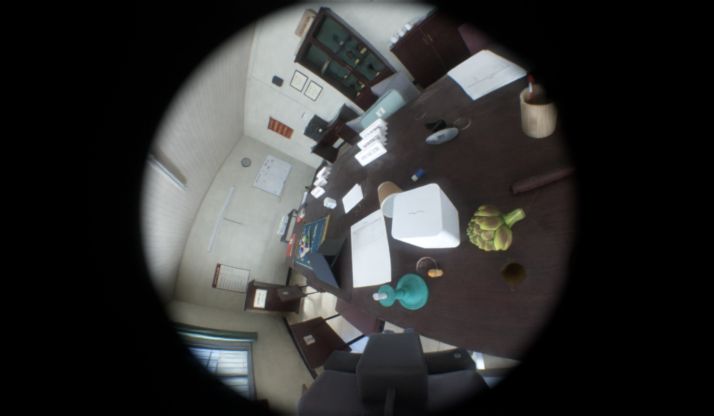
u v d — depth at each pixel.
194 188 2.021
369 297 0.453
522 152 0.221
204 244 2.406
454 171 0.367
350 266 0.595
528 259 0.174
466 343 0.196
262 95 2.332
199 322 1.489
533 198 0.191
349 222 0.723
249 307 1.972
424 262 0.355
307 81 2.124
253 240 3.269
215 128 1.925
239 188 3.225
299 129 3.348
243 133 3.403
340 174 1.063
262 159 3.773
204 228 2.470
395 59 1.646
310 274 0.892
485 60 0.312
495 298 0.197
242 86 1.965
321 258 0.609
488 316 0.192
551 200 0.160
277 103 2.571
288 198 4.175
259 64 1.675
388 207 0.505
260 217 3.512
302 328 0.707
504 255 0.213
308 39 1.215
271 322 2.630
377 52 1.478
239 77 1.680
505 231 0.178
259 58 1.567
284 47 1.465
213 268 2.435
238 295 2.668
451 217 0.265
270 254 3.496
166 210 1.307
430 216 0.236
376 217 0.572
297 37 1.338
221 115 1.891
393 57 1.620
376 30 1.253
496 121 0.284
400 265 0.411
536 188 0.188
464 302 0.240
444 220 0.227
